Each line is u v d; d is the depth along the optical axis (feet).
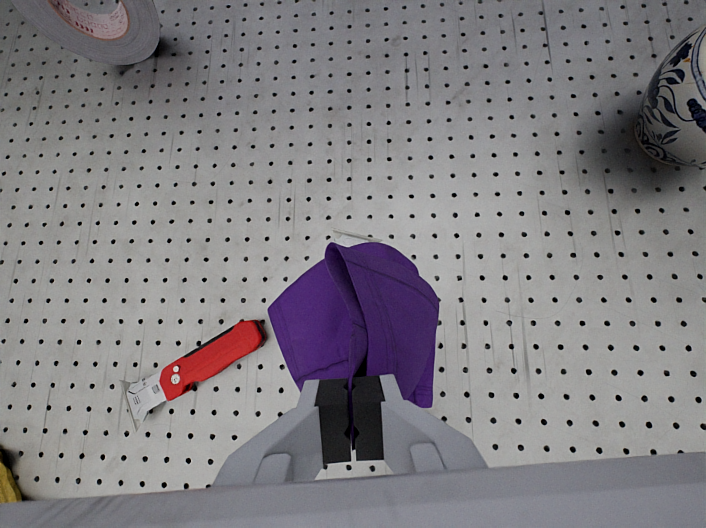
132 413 0.907
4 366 1.008
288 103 1.103
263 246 1.012
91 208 1.089
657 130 0.840
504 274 0.934
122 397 0.959
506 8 1.102
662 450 0.818
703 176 0.940
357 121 1.068
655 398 0.842
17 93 1.209
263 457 0.172
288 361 0.923
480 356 0.897
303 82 1.114
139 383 0.916
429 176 1.027
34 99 1.197
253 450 0.178
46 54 1.233
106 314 1.013
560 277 0.920
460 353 0.903
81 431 0.950
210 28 1.191
